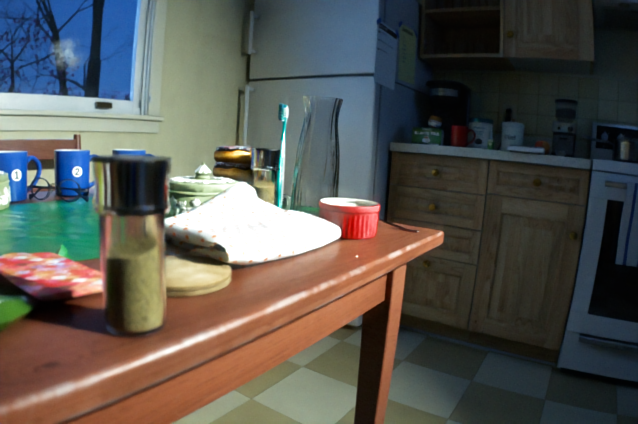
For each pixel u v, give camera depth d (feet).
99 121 5.163
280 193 2.385
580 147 6.472
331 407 4.528
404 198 6.423
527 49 5.941
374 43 5.837
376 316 2.207
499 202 5.599
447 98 6.641
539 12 5.747
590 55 5.399
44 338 0.769
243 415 4.259
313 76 6.558
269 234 1.526
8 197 2.071
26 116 4.320
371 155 6.062
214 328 0.929
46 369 0.659
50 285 0.961
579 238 5.016
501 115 7.259
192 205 1.995
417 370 5.428
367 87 5.972
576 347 4.965
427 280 6.307
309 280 1.312
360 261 1.565
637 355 4.466
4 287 0.995
